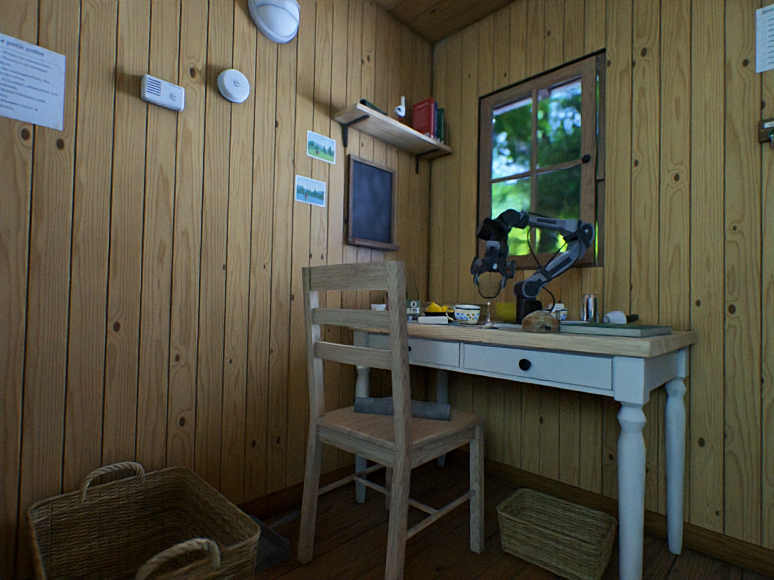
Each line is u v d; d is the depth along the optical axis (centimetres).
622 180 159.8
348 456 185.6
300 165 167.4
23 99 106.7
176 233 133.4
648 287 152.5
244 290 150.1
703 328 140.6
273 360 158.6
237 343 148.2
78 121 115.0
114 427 121.1
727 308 136.3
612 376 104.4
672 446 139.1
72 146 114.0
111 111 120.6
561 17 178.8
